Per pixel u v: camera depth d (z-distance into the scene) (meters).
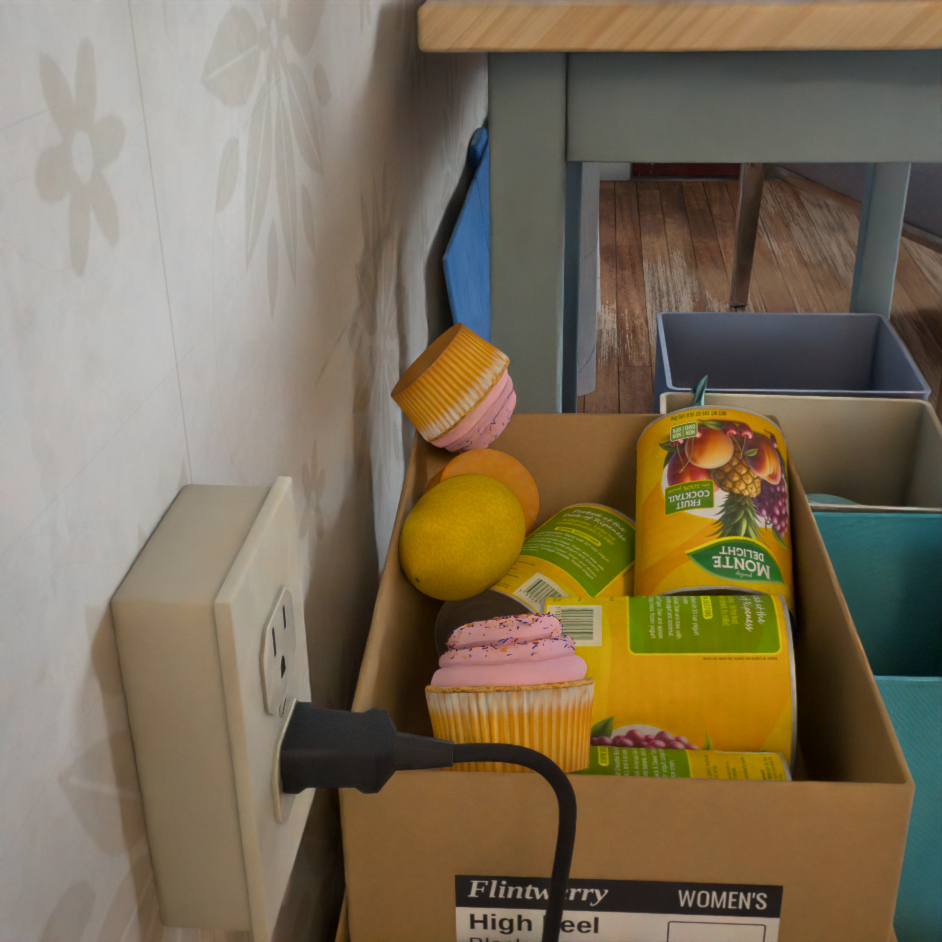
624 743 0.522
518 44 0.701
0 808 0.270
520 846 0.454
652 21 0.690
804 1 0.687
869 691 0.485
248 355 0.452
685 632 0.524
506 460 0.675
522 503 0.667
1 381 0.264
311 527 0.563
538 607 0.597
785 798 0.437
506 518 0.593
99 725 0.323
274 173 0.482
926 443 1.408
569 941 0.472
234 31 0.425
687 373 1.734
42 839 0.291
